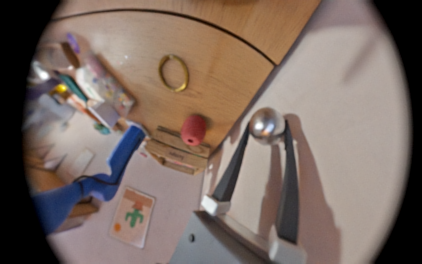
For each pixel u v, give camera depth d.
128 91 0.167
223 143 0.356
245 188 0.139
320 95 0.051
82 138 0.253
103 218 0.164
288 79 0.097
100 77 0.105
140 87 0.161
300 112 0.075
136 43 0.085
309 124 0.062
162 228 0.298
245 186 0.141
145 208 0.316
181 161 0.266
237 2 0.053
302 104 0.073
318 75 0.052
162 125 0.286
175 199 0.424
